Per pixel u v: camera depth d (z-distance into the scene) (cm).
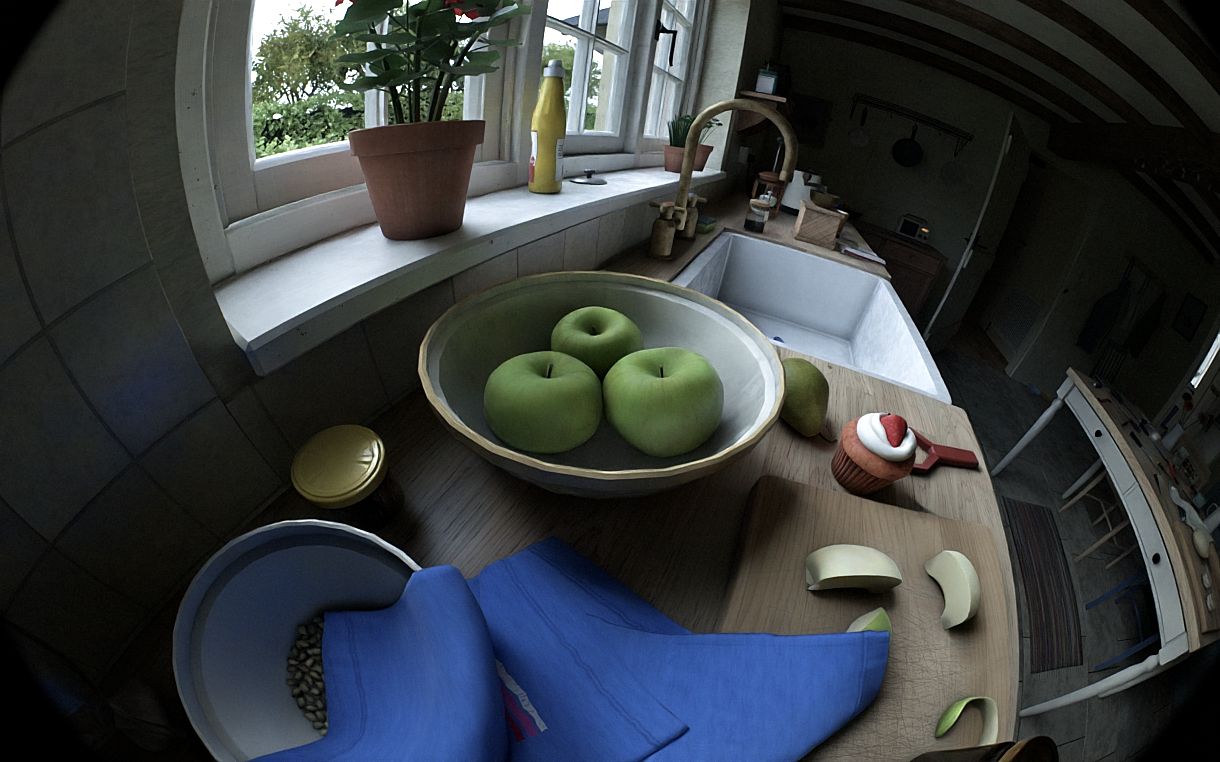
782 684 12.5
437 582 13.1
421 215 29.8
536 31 41.1
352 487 17.9
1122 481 51.2
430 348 25.0
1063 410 197.5
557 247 48.9
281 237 26.5
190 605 7.8
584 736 11.1
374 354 27.9
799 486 26.5
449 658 10.5
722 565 22.7
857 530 22.9
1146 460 44.9
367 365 27.6
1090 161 94.3
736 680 13.4
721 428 28.8
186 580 12.1
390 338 29.1
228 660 7.6
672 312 37.2
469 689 9.4
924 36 101.2
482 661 10.8
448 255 29.7
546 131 45.6
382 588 15.4
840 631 16.4
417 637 12.7
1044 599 70.7
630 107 83.4
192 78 10.4
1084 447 155.3
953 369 228.9
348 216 32.9
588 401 25.2
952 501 27.2
